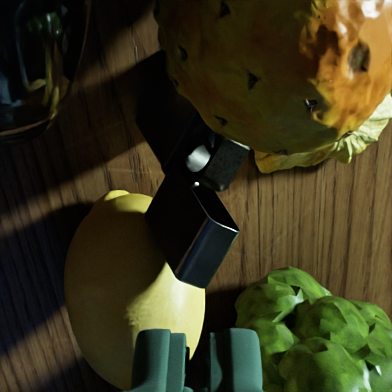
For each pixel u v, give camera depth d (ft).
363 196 1.447
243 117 0.873
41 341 1.320
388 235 1.519
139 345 0.573
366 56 0.829
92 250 1.113
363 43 0.819
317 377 1.148
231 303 1.444
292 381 1.163
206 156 1.103
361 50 0.824
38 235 1.224
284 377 1.175
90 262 1.107
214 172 1.044
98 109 1.164
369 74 0.835
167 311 1.082
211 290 1.411
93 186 1.221
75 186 1.209
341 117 0.852
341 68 0.815
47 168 1.177
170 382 0.533
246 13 0.815
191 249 1.013
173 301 1.089
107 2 1.095
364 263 1.529
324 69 0.811
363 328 1.258
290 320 1.282
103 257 1.100
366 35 0.818
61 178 1.193
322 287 1.376
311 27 0.799
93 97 1.152
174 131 1.107
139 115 1.187
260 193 1.352
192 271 1.022
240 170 1.314
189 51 0.872
